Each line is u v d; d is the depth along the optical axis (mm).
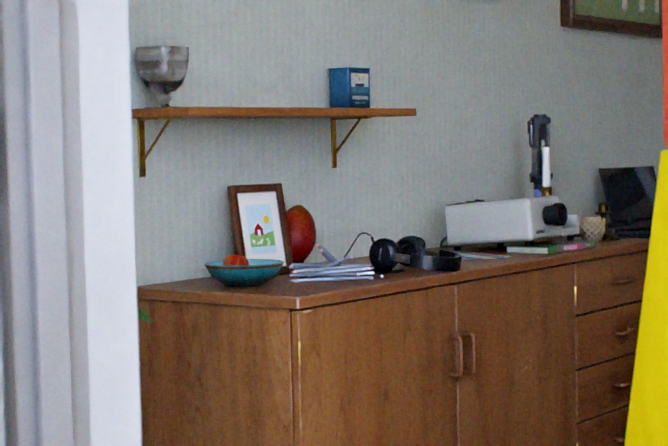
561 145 4464
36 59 1679
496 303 3283
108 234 1792
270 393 2757
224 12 3207
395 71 3741
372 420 2904
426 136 3861
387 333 2940
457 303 3151
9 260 1672
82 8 1751
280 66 3367
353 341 2848
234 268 2858
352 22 3588
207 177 3172
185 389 2889
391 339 2952
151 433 2953
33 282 1693
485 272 3227
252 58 3286
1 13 1655
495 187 4151
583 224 3898
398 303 2970
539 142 4056
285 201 3390
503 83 4178
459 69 3987
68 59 1734
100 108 1778
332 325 2792
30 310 1694
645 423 2207
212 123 3182
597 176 4661
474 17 4045
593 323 3669
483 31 4085
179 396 2900
